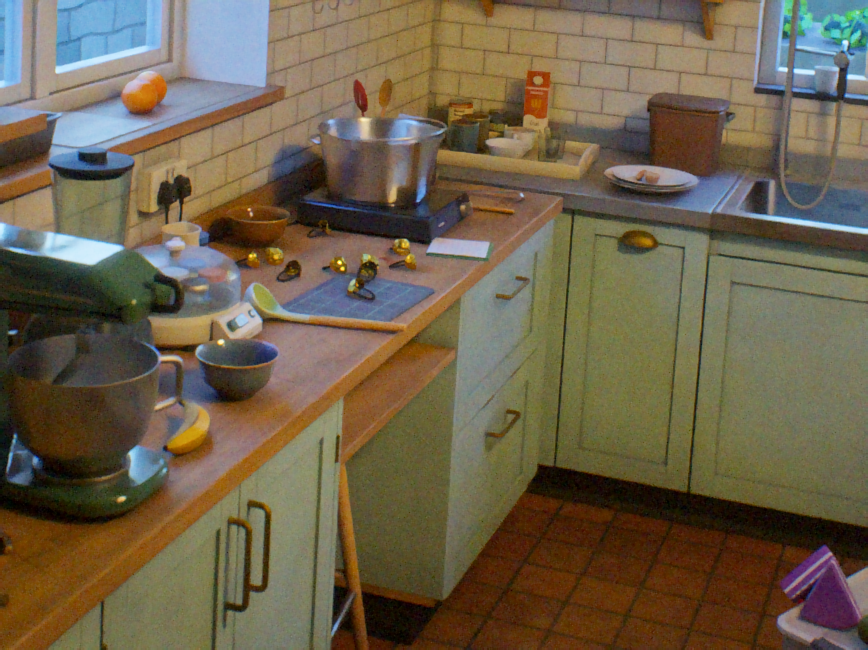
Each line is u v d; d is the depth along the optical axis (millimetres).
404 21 4689
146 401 2220
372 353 2912
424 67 4900
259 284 3080
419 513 3560
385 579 3608
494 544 4138
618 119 4793
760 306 4121
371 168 3671
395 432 3556
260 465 2479
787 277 4081
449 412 3507
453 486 3556
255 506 2489
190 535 2313
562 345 4306
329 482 2823
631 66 4761
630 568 4051
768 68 4698
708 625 3789
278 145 3926
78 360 2236
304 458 2718
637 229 4196
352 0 4148
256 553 2565
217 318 2872
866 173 4556
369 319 3087
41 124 2516
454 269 3461
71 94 3421
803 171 4614
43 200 2949
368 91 4470
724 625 3793
